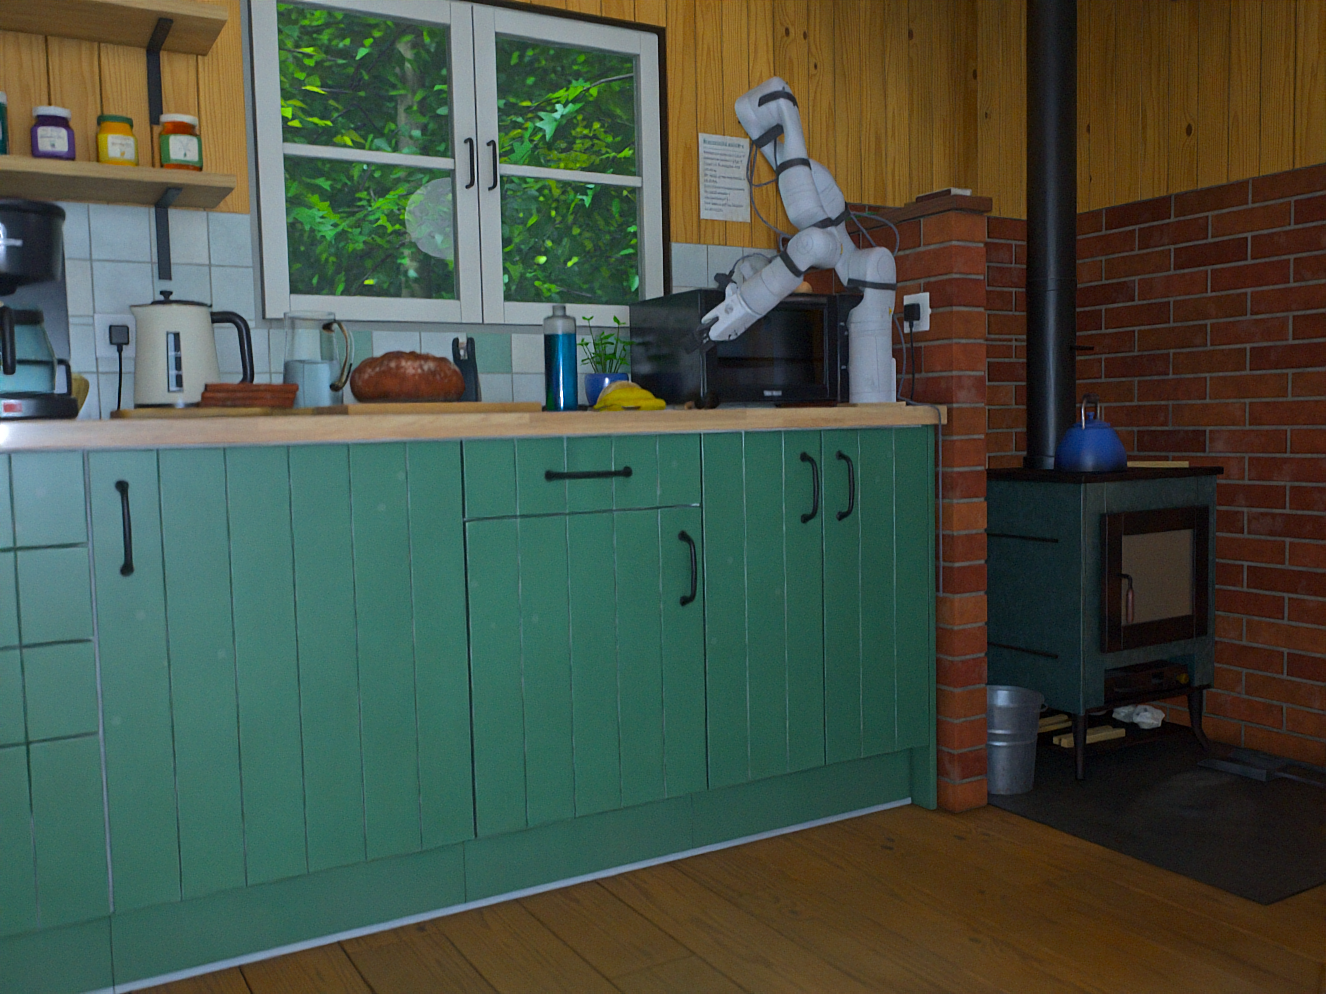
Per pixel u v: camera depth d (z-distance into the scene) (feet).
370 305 8.343
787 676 7.965
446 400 6.903
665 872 7.614
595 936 6.687
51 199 7.282
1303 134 9.315
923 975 6.131
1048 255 9.928
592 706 7.222
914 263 8.633
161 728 5.977
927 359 8.573
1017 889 7.211
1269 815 8.383
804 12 10.069
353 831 6.507
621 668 7.311
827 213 7.931
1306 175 9.314
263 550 6.185
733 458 7.651
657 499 7.380
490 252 8.776
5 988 5.871
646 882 7.455
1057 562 9.199
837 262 7.470
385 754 6.576
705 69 9.602
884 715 8.421
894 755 8.772
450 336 8.626
